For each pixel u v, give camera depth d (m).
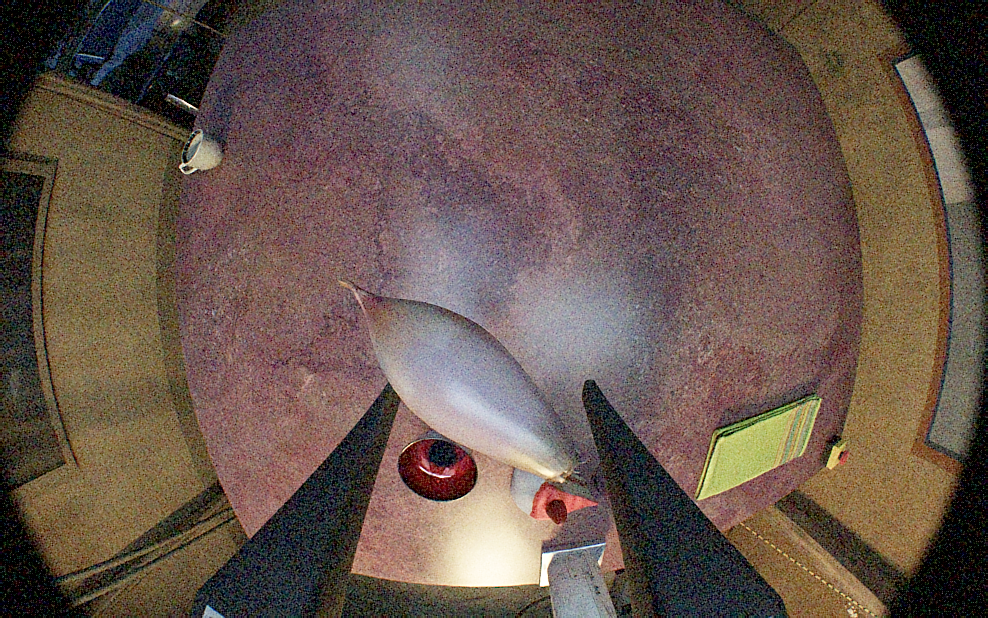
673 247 0.333
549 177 0.332
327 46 0.320
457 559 0.385
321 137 0.336
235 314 0.362
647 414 0.352
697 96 0.307
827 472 0.423
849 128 0.255
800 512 0.467
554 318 0.346
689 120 0.313
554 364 0.351
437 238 0.343
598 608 0.239
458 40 0.316
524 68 0.318
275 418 0.374
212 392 0.378
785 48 0.258
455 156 0.334
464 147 0.332
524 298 0.346
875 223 0.271
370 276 0.350
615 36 0.304
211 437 0.388
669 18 0.289
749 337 0.337
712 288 0.335
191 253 0.358
